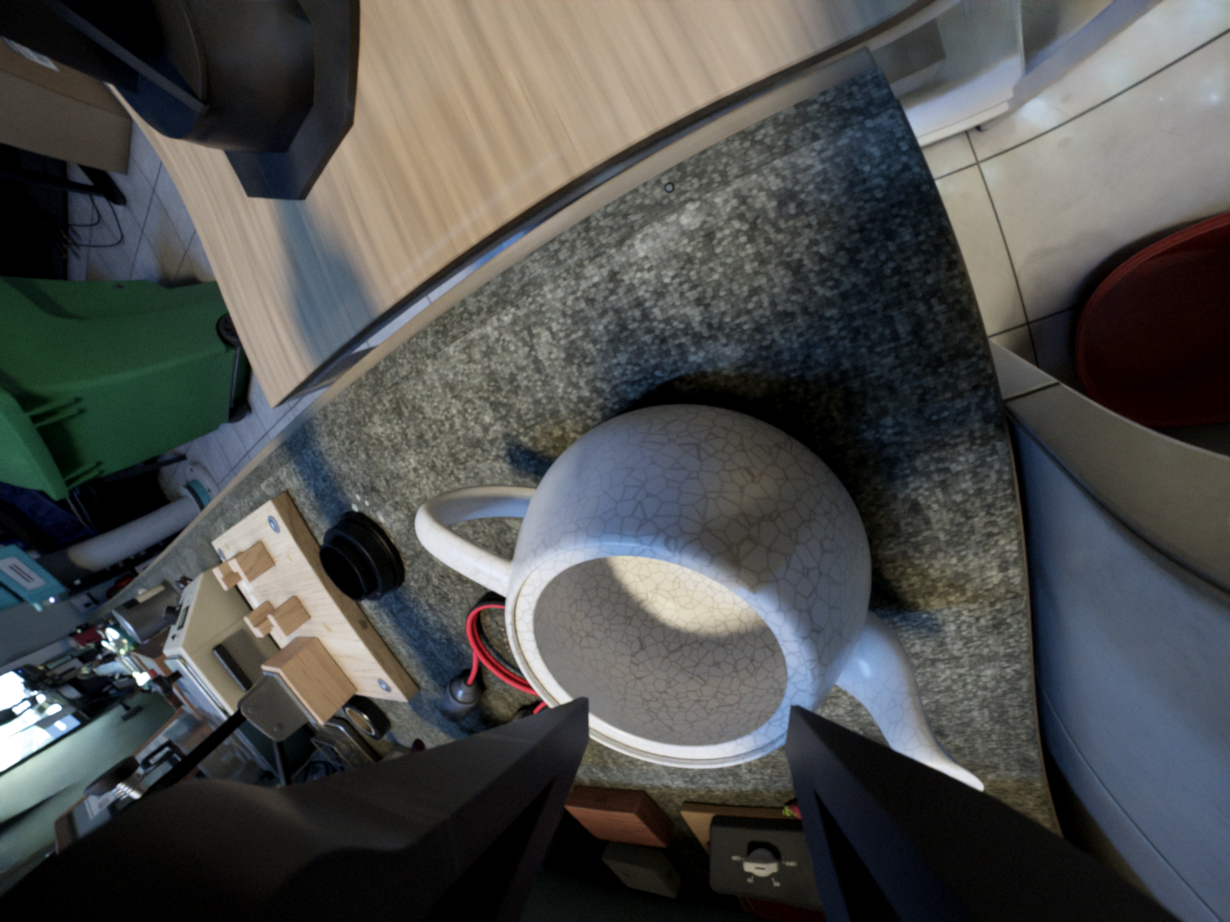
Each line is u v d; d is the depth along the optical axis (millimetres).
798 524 121
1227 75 526
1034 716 175
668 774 290
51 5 196
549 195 261
